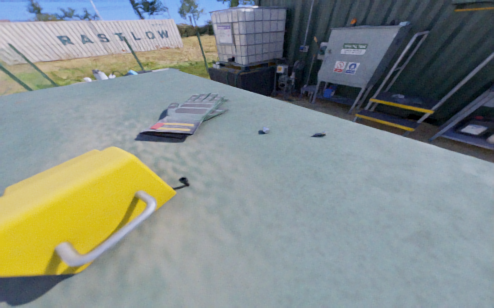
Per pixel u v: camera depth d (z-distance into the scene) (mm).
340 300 118
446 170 213
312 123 328
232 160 247
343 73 2617
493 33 1734
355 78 2539
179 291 126
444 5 1850
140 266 140
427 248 142
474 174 205
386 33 1995
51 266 115
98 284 131
